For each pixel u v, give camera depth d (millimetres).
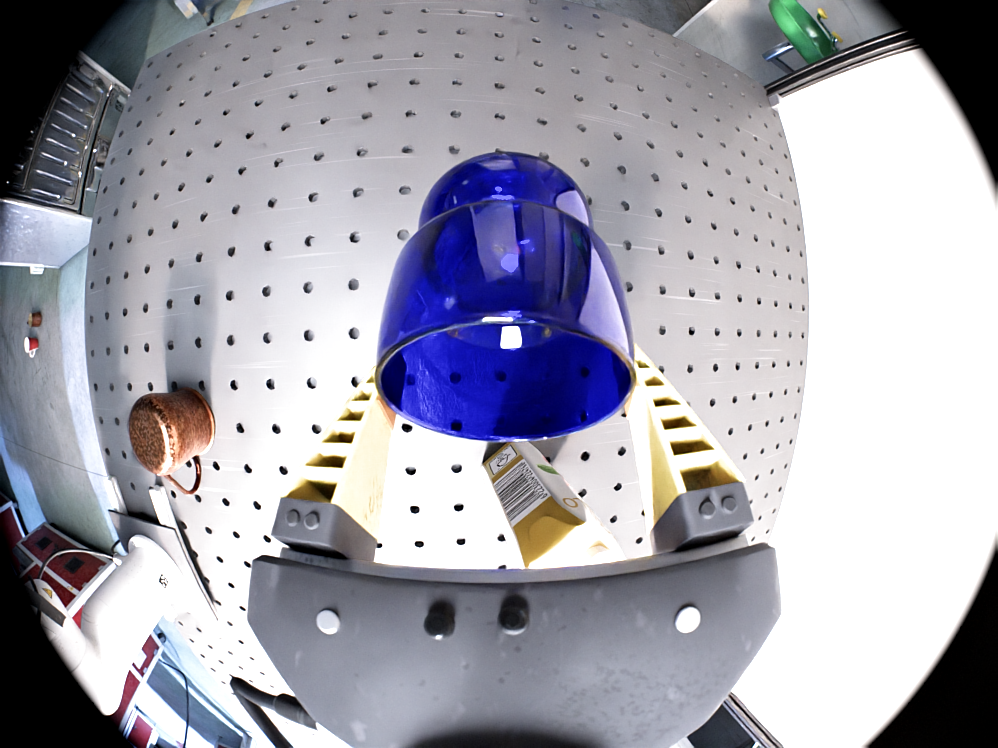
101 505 884
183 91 243
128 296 277
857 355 386
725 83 404
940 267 189
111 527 907
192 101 253
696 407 451
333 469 94
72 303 752
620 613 59
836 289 421
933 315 218
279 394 344
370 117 332
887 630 182
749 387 472
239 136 288
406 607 63
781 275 465
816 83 308
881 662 153
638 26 361
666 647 52
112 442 286
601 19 350
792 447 524
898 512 259
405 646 57
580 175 379
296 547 83
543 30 340
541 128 362
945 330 195
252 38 254
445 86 332
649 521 99
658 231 407
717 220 424
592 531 219
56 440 757
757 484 510
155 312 293
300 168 315
